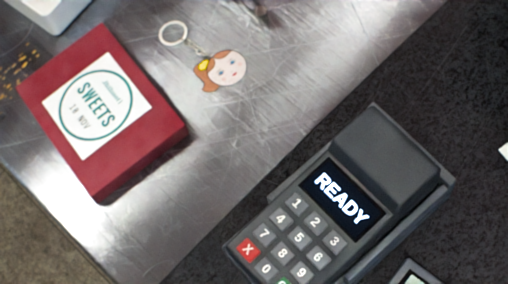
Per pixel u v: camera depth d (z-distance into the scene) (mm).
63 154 774
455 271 718
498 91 768
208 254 724
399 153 670
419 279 691
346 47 828
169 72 822
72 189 786
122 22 841
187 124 805
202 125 804
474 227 729
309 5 843
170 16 842
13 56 833
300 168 704
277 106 809
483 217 732
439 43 783
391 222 678
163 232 772
